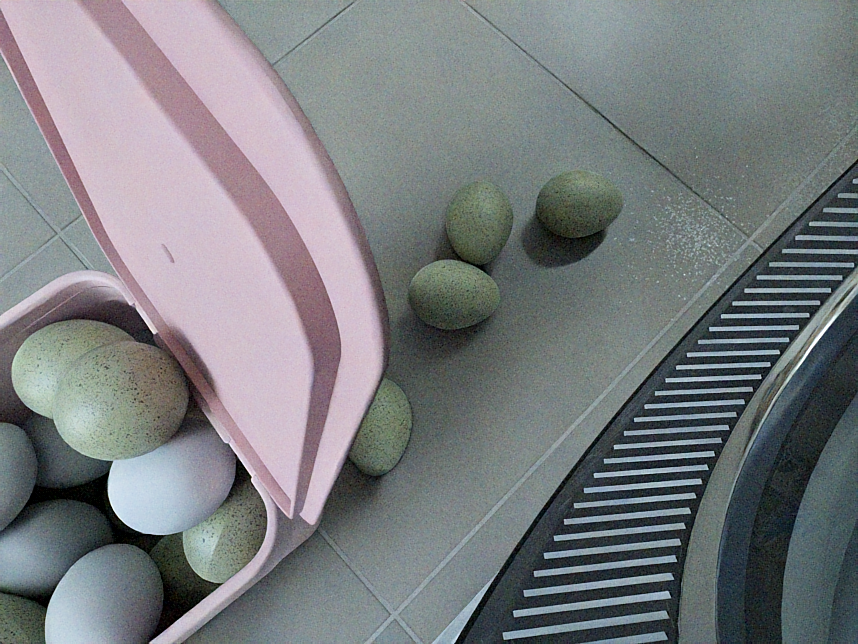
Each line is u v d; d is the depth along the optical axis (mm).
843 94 577
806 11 602
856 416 203
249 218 81
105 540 395
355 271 75
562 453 487
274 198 83
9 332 326
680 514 158
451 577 463
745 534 148
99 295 350
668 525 155
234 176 82
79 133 220
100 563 348
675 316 520
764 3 605
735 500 155
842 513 184
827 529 179
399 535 471
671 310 520
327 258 80
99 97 158
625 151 561
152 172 155
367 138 565
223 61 73
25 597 364
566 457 487
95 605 331
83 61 150
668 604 127
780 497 166
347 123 569
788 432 180
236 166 83
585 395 500
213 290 174
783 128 567
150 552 399
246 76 70
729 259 533
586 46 592
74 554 373
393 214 544
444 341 512
